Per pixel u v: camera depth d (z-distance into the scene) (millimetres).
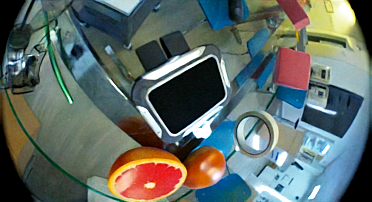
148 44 111
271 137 156
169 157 126
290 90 648
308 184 1961
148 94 98
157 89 101
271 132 157
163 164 119
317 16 1137
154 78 99
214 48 121
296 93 608
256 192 1009
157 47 114
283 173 3445
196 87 120
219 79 132
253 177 2914
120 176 95
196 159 175
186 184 159
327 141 1319
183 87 113
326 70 797
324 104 849
